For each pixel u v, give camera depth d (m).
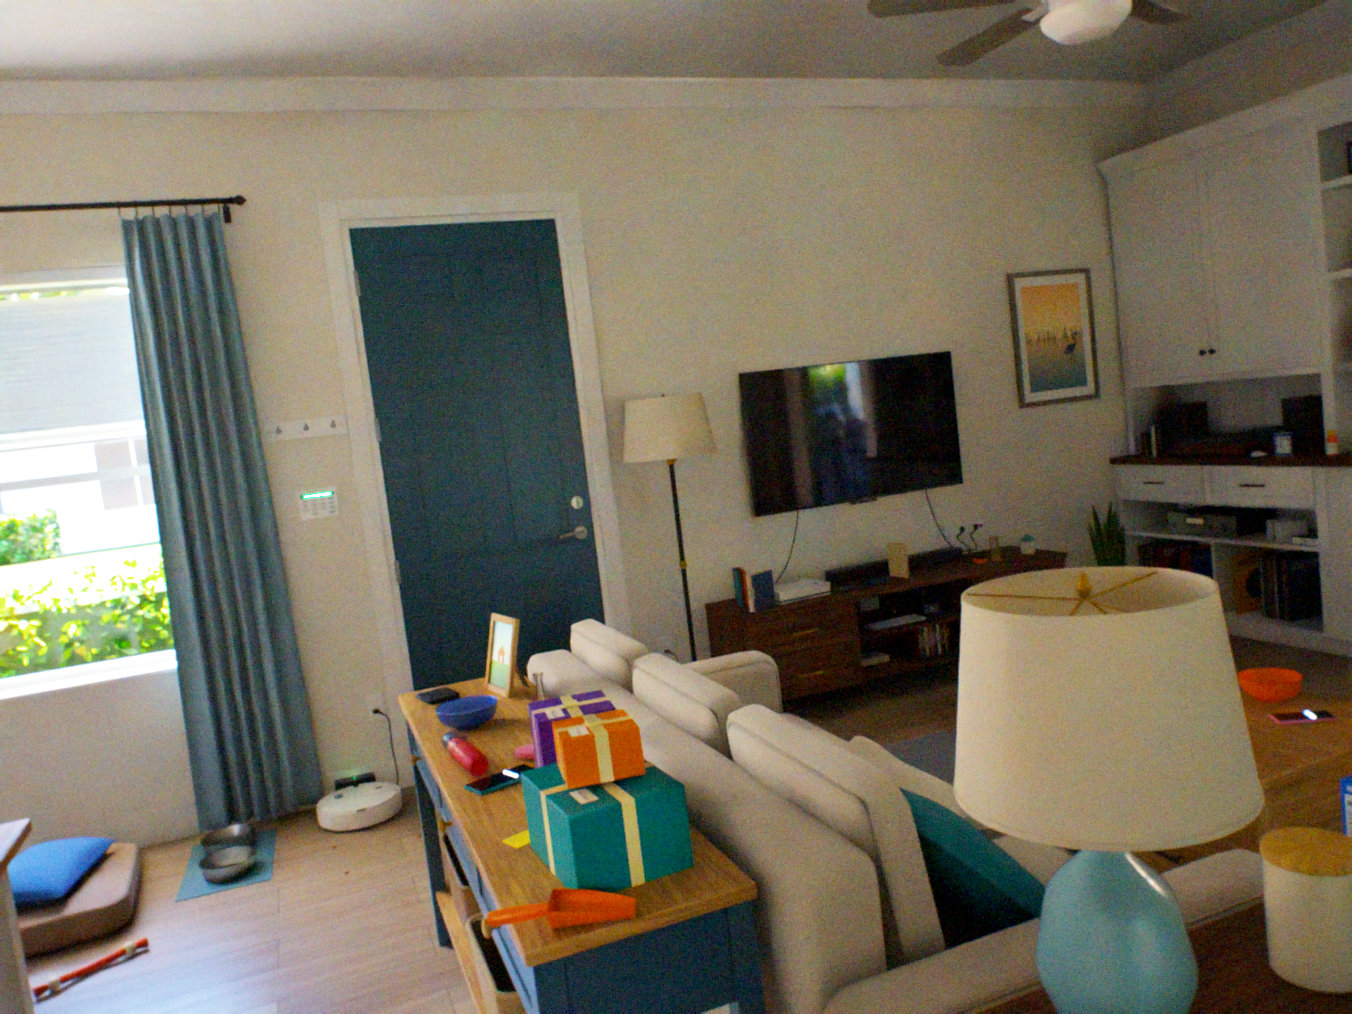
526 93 4.567
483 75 4.435
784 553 5.174
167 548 4.085
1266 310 4.979
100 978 3.109
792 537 5.187
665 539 4.941
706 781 1.964
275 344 4.283
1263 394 5.433
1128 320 5.787
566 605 4.781
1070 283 5.739
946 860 1.722
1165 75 5.642
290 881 3.665
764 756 1.935
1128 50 5.159
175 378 4.040
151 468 4.039
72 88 3.921
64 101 3.940
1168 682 1.031
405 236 4.457
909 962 1.642
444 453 4.554
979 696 1.136
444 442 4.552
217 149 4.175
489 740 2.489
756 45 4.464
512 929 1.535
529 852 1.804
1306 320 4.793
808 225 5.153
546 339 4.697
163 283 4.030
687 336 4.943
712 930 1.586
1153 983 1.118
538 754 1.961
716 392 5.008
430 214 4.473
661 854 1.645
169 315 4.052
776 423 5.047
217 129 4.172
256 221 4.238
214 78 4.075
